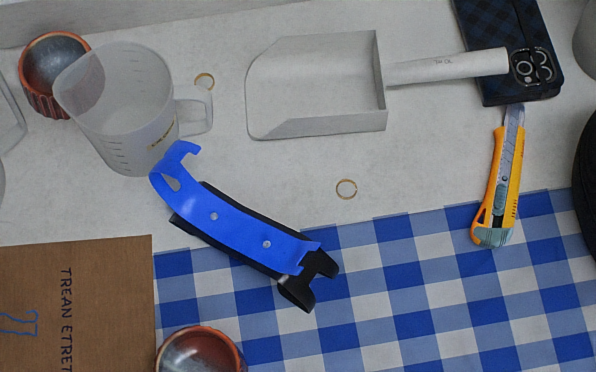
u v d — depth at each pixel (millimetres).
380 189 898
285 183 901
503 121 927
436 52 958
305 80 943
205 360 823
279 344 837
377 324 844
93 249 872
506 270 864
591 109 932
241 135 921
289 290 817
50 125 926
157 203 893
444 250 872
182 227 881
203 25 971
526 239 876
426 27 970
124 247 872
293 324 844
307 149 915
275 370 828
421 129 923
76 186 900
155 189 841
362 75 945
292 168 907
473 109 932
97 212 889
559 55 957
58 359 831
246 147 916
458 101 936
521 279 861
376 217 885
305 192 897
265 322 845
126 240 875
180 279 861
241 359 786
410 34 967
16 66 953
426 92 940
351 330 842
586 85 943
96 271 863
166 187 851
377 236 878
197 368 820
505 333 840
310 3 982
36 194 896
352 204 892
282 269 811
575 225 882
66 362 830
